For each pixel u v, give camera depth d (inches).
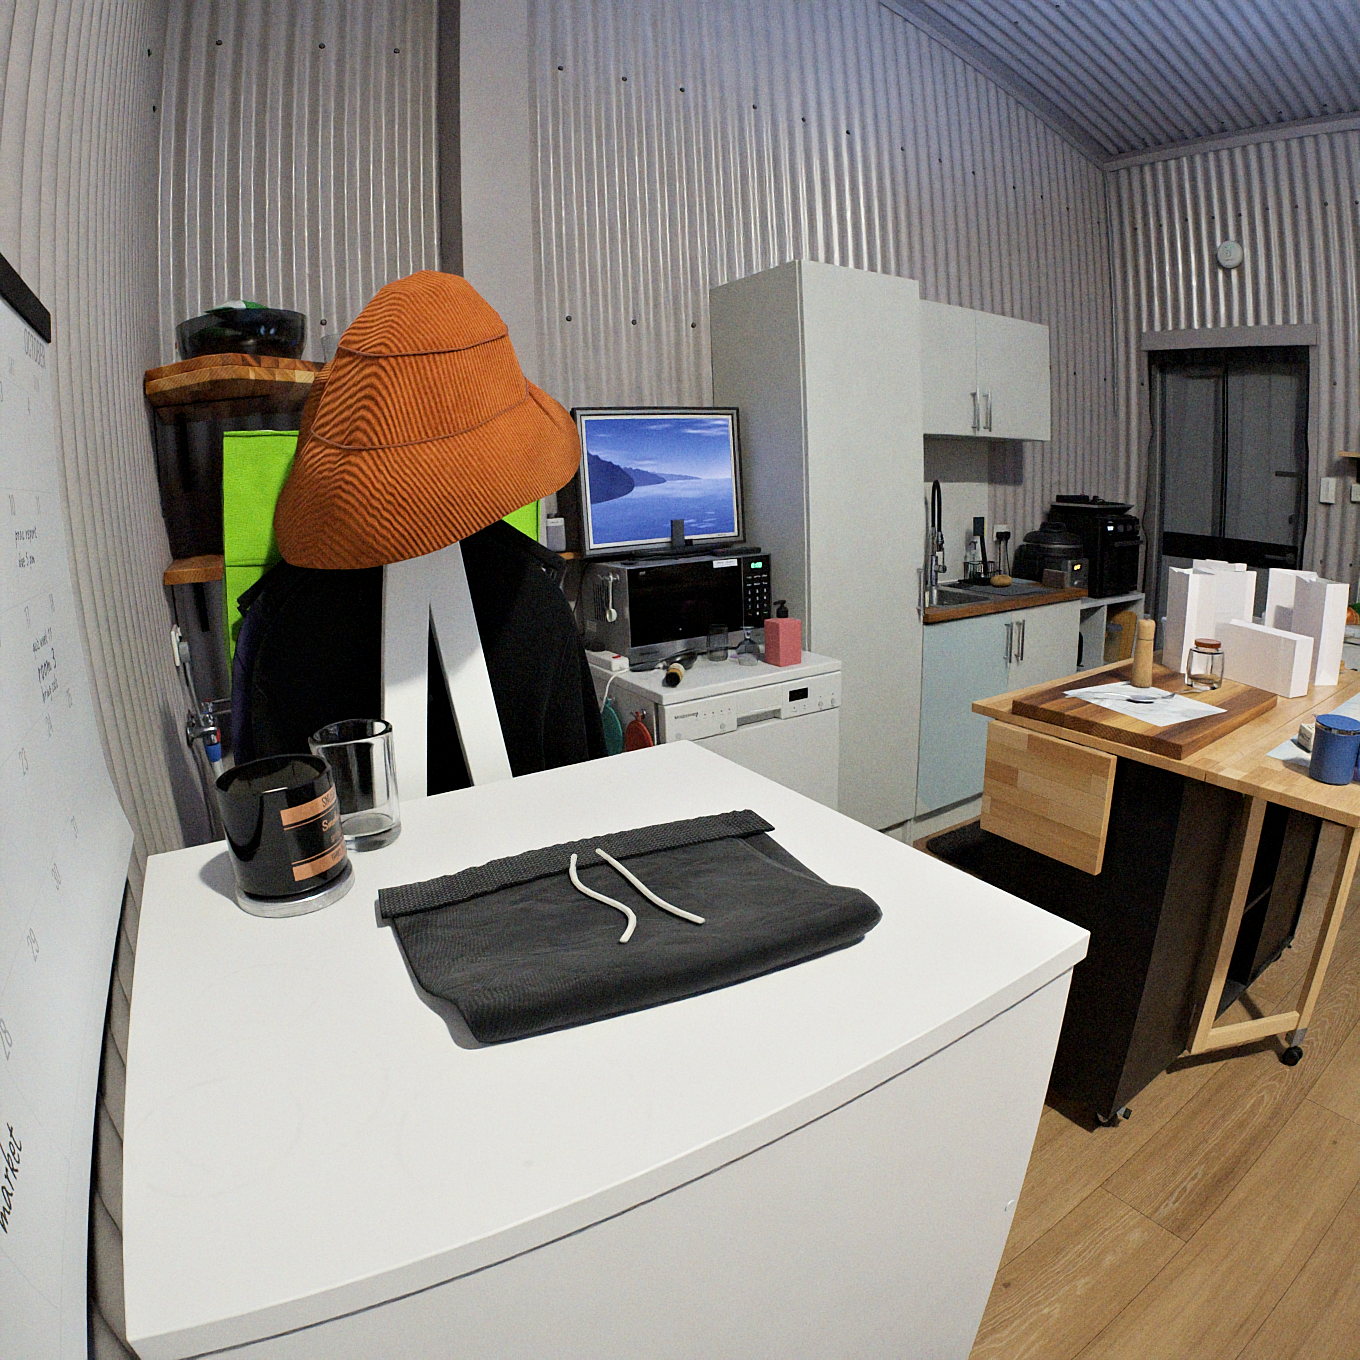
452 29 74.44
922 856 22.13
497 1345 11.49
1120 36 101.02
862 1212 15.86
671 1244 12.96
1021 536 147.73
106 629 29.47
